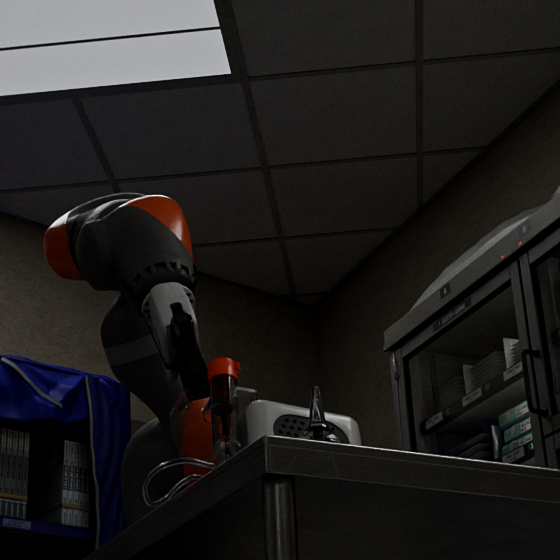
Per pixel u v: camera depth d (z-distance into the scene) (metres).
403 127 4.554
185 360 1.571
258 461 0.929
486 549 1.265
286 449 0.932
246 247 5.375
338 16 3.944
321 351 5.851
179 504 1.054
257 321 5.716
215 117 4.438
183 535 1.157
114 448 3.970
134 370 2.130
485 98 4.407
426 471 0.984
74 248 2.016
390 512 1.115
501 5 3.930
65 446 3.959
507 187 4.565
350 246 5.412
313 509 1.093
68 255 2.040
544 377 2.936
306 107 4.407
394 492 1.055
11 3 3.813
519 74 4.282
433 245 5.011
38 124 4.428
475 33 4.057
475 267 3.267
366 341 5.437
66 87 4.230
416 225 5.167
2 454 3.795
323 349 5.834
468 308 3.295
